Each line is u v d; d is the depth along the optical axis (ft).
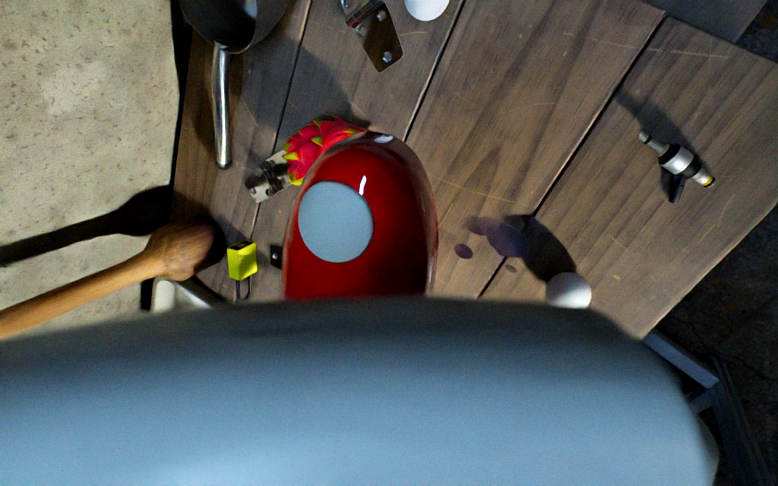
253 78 1.778
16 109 1.468
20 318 1.493
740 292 3.516
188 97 1.970
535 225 1.484
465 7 1.339
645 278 1.391
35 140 1.575
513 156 1.436
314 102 1.693
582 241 1.436
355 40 1.531
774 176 1.157
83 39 1.526
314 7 1.554
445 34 1.393
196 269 2.064
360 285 0.559
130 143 1.927
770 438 3.814
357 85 1.589
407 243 0.543
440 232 1.654
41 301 1.558
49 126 1.590
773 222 3.258
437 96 1.475
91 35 1.542
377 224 0.523
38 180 1.666
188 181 2.169
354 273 0.554
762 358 3.617
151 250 1.937
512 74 1.349
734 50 1.102
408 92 1.514
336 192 0.516
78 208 1.883
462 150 1.504
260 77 1.761
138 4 1.622
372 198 0.513
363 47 1.520
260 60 1.732
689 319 3.759
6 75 1.390
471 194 1.546
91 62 1.593
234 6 1.657
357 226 0.523
